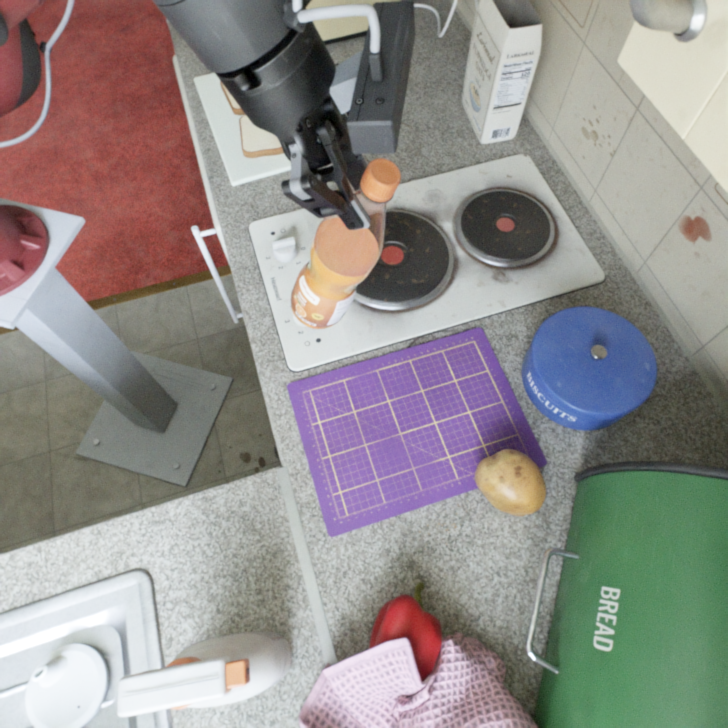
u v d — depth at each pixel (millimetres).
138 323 1820
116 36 2532
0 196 2088
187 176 2125
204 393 1688
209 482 1573
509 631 608
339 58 1068
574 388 668
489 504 672
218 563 645
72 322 1113
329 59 370
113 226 2014
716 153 265
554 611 607
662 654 479
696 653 468
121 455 1600
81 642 612
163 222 2020
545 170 926
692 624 480
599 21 747
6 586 636
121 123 2265
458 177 913
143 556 649
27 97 713
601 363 682
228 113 987
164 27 2559
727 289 667
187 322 1820
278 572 639
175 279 1898
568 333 703
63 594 628
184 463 1587
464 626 611
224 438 1633
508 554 645
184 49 1086
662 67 282
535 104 956
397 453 700
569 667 538
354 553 648
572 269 825
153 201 2068
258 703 580
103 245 1974
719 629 470
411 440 708
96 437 1626
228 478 1578
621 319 712
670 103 283
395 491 678
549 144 947
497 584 631
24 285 904
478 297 804
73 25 2573
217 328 1808
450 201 889
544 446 705
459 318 788
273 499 678
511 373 753
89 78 2398
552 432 714
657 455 698
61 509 1543
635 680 481
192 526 664
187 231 1999
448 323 784
